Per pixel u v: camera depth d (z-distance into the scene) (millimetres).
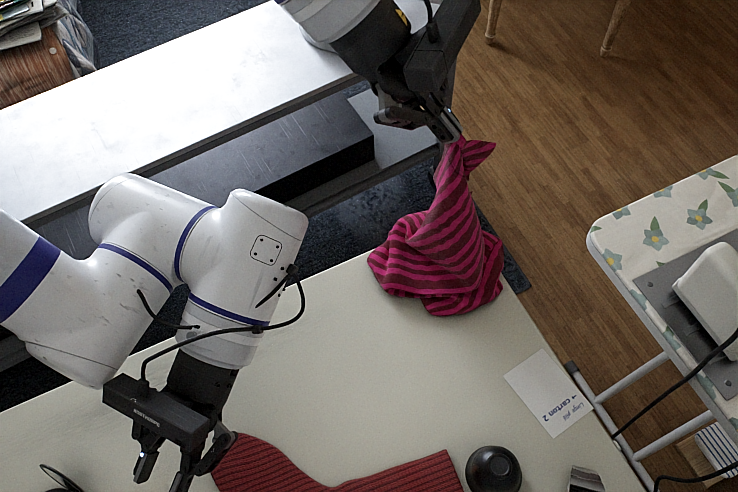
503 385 851
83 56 1646
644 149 1963
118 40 2272
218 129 1251
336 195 1667
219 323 712
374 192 1912
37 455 825
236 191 738
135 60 1352
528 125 2025
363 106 1792
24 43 1488
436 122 679
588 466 796
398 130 1745
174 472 809
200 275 730
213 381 727
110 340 695
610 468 794
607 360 1636
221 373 731
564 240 1814
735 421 711
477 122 2038
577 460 800
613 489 782
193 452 741
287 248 734
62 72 1556
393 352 878
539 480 790
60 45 1552
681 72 2114
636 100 2061
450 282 896
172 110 1279
